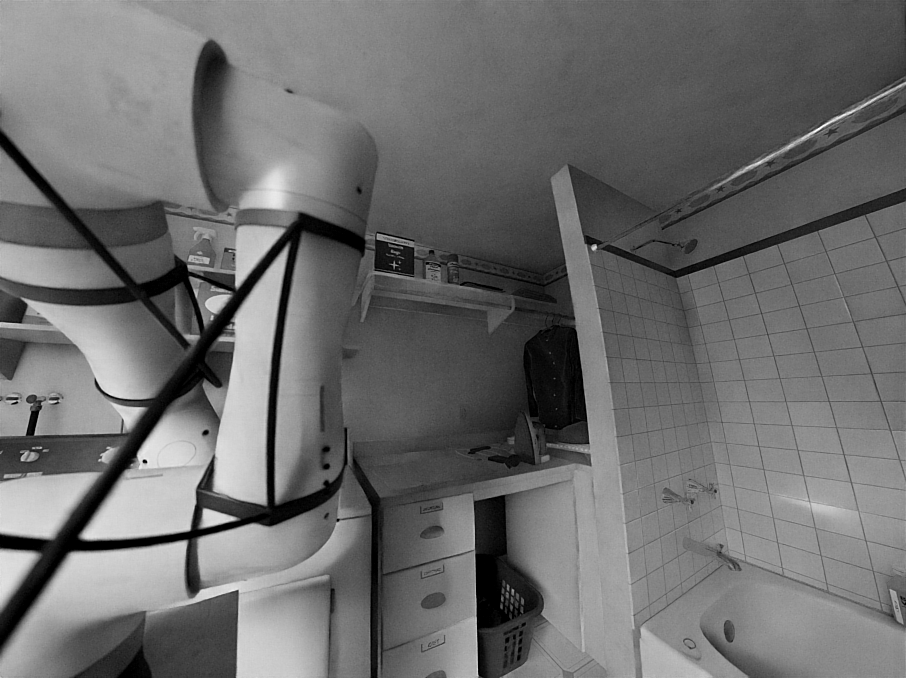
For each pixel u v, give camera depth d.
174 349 0.316
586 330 1.022
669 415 1.045
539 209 1.460
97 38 0.117
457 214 1.509
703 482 1.064
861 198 0.822
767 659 0.781
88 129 0.132
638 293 1.133
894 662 0.647
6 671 0.146
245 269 0.195
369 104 0.892
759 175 1.060
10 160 0.134
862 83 0.770
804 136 0.544
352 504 0.708
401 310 1.654
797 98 0.828
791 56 0.715
